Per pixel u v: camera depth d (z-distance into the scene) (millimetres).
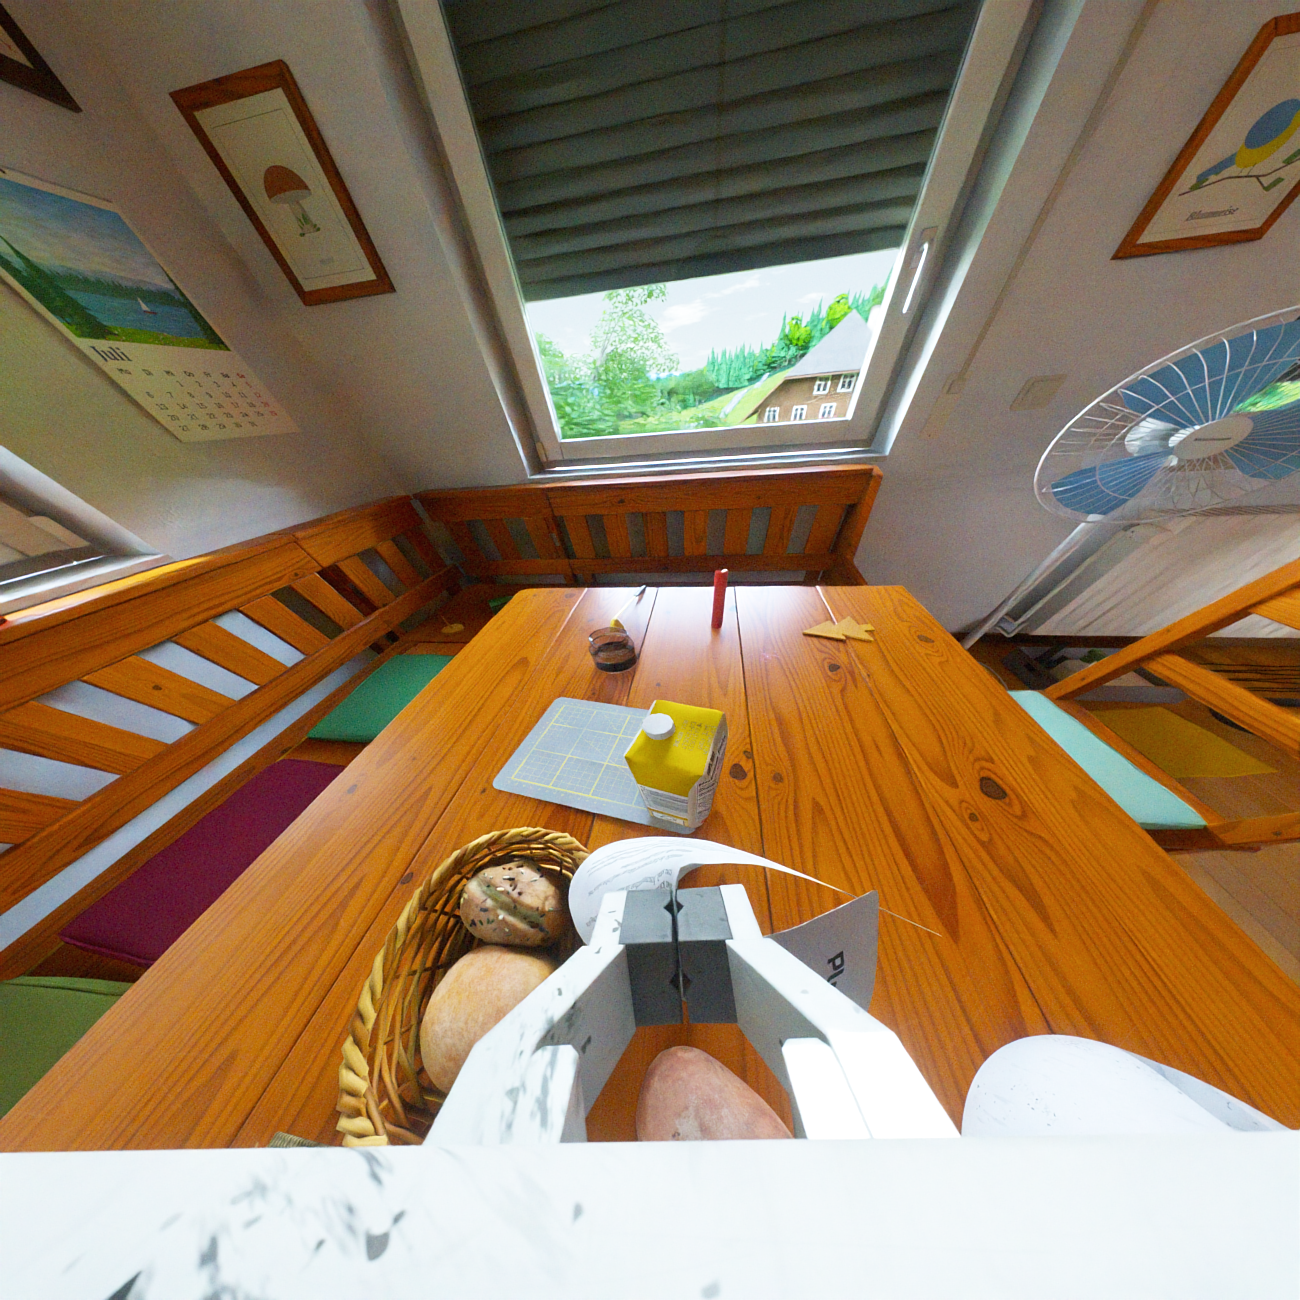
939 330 775
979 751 387
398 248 758
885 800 350
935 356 803
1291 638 1326
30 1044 413
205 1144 211
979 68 572
